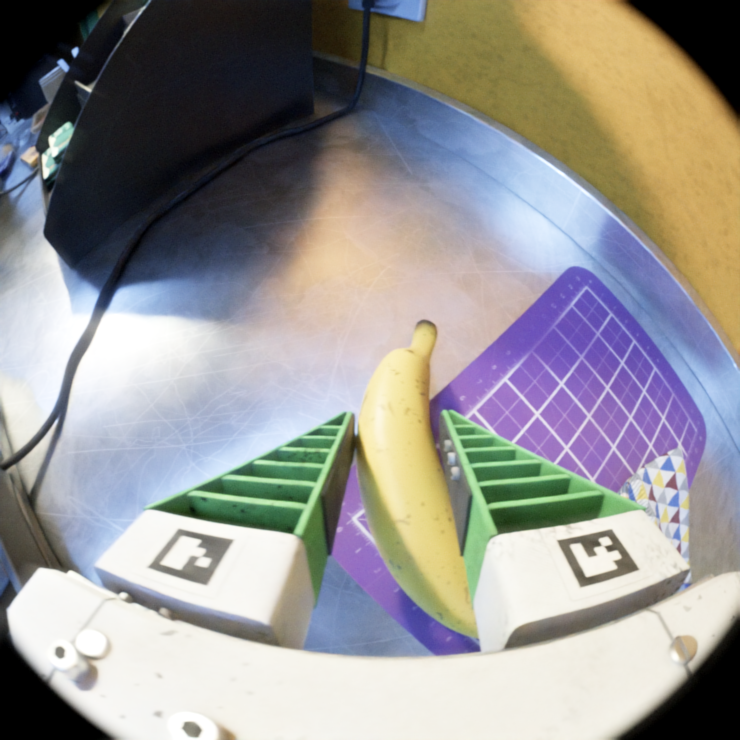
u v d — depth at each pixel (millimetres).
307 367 175
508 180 232
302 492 83
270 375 172
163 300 186
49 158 220
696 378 187
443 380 176
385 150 247
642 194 165
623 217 182
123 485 145
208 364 173
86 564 125
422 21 177
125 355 172
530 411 169
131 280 191
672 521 140
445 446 109
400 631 129
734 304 140
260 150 243
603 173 181
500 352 180
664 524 139
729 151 82
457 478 91
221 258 198
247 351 177
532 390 173
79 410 157
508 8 124
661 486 149
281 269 197
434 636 126
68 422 154
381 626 130
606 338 189
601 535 52
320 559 76
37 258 200
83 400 160
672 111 101
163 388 166
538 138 202
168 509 70
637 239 176
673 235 162
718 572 126
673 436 166
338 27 227
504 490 79
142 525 59
